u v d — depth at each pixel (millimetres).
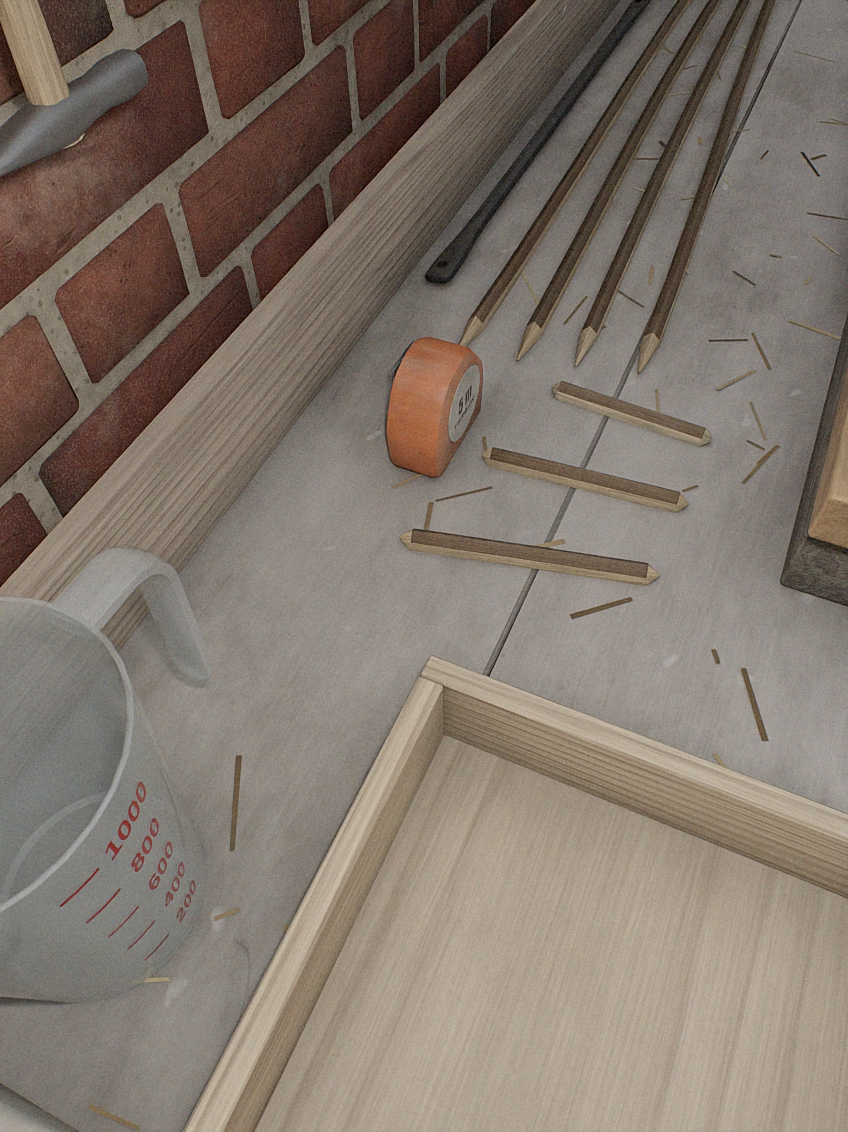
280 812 399
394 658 448
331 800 402
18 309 418
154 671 446
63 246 428
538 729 364
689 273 643
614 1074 326
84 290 449
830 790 399
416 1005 341
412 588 474
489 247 671
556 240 674
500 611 464
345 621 462
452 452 523
